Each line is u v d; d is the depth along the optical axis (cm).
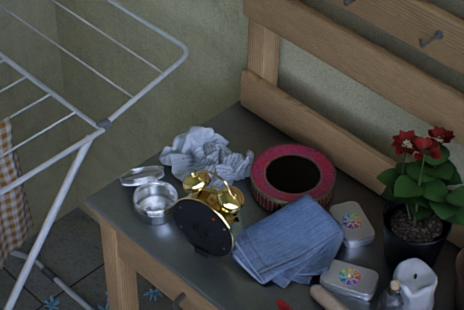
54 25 262.7
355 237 182.1
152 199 190.3
